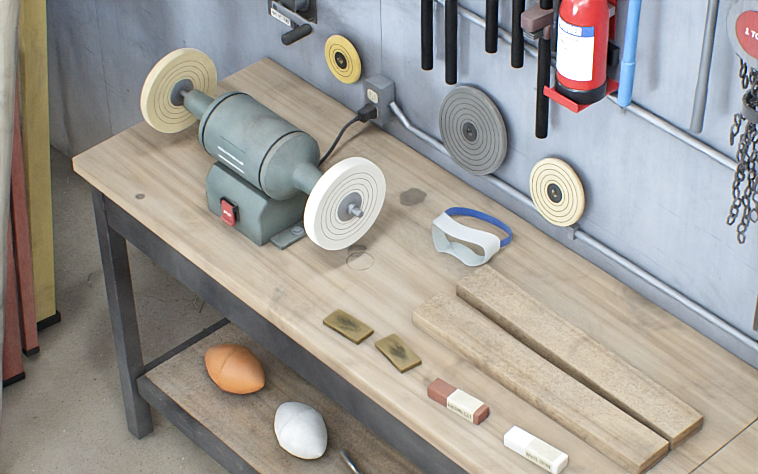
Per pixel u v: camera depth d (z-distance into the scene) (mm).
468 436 3588
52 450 4842
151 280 5366
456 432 3597
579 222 3952
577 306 3872
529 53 3787
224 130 3977
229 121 3977
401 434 3769
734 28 3138
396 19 4122
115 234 4435
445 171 4235
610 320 3837
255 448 4535
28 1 4600
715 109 3467
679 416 3563
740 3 3101
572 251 4009
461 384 3700
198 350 4809
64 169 5783
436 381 3665
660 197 3709
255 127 3942
